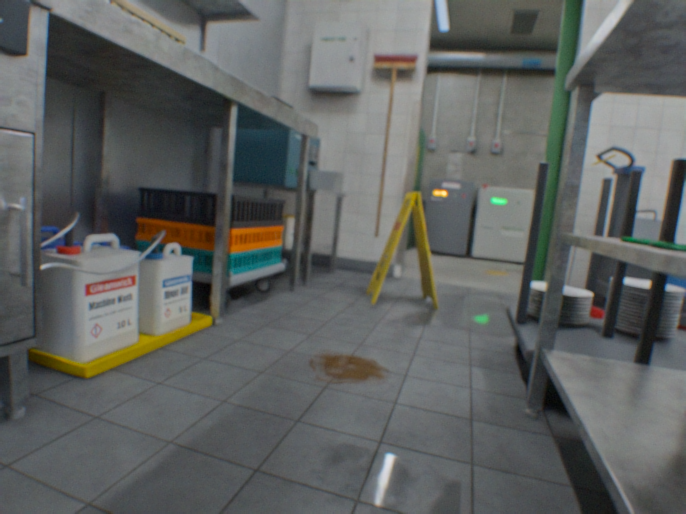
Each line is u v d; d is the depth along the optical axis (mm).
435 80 5383
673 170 981
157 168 2069
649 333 1026
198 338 1416
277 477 747
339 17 3007
